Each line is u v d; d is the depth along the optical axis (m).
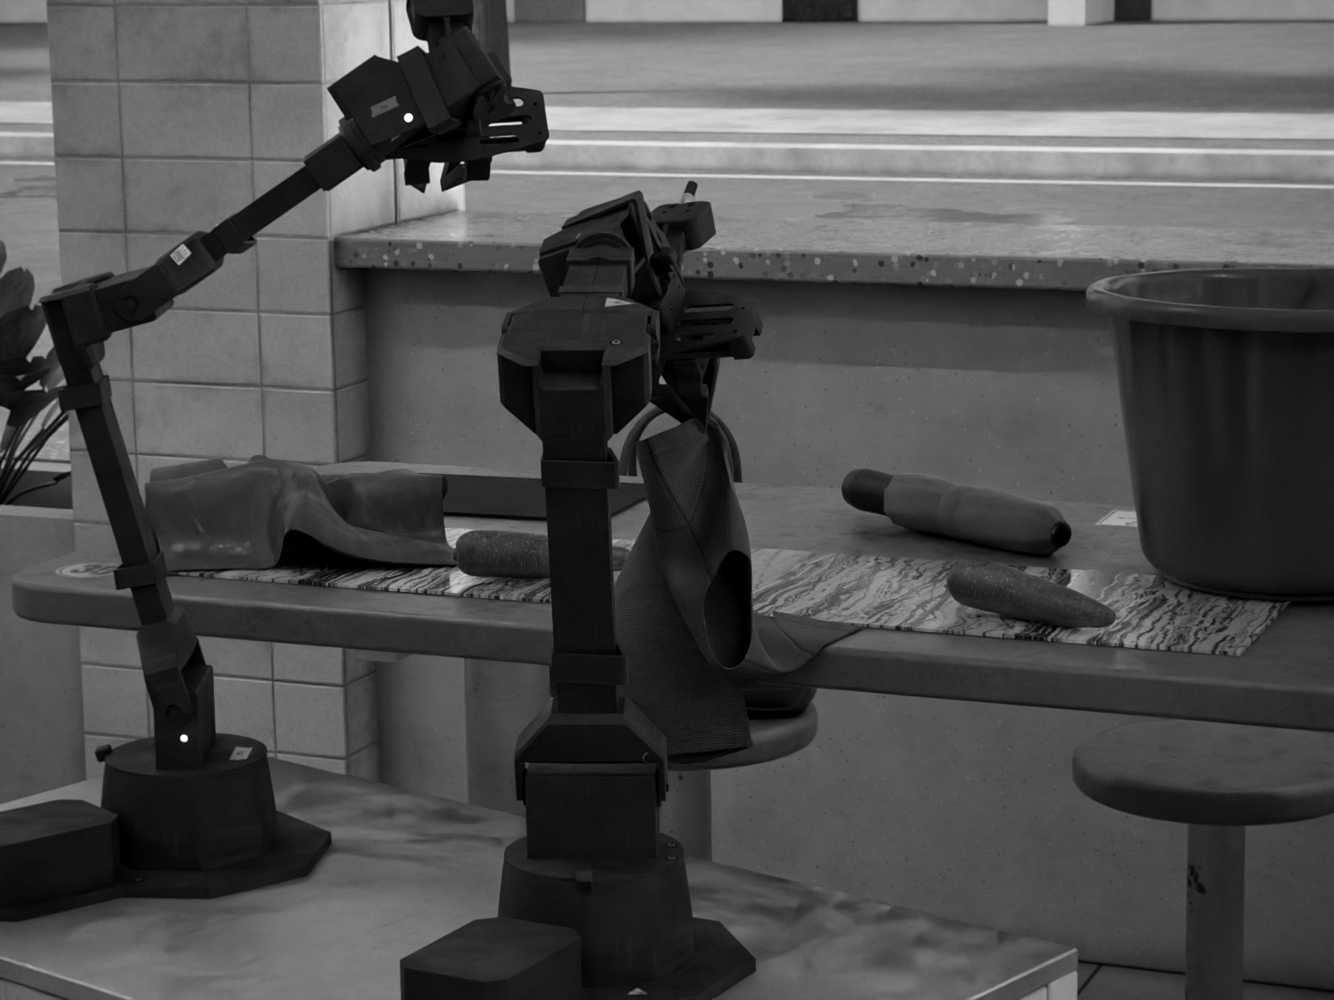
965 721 3.978
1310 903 3.845
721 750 2.481
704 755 2.487
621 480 3.170
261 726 4.275
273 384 4.171
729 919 2.247
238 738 2.444
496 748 2.901
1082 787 3.225
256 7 4.079
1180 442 2.550
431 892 2.320
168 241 4.195
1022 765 3.959
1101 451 3.845
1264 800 3.111
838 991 2.094
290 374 4.158
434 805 2.546
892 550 2.804
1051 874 3.970
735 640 2.441
